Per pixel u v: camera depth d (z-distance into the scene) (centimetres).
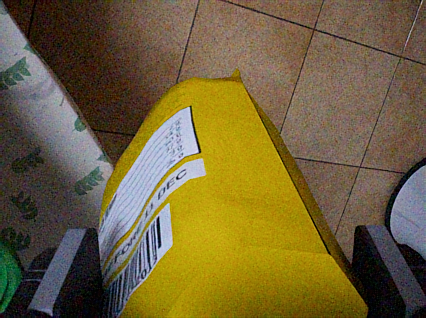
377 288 12.9
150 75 121.4
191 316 12.4
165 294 12.4
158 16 117.5
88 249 14.0
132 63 118.3
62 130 36.2
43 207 37.4
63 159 36.9
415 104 167.9
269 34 133.0
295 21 135.4
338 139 156.9
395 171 174.6
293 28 135.8
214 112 18.9
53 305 11.6
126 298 13.5
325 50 143.2
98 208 39.5
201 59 126.2
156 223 14.2
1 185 35.5
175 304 12.2
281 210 13.5
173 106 20.4
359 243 14.5
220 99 20.5
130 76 119.2
